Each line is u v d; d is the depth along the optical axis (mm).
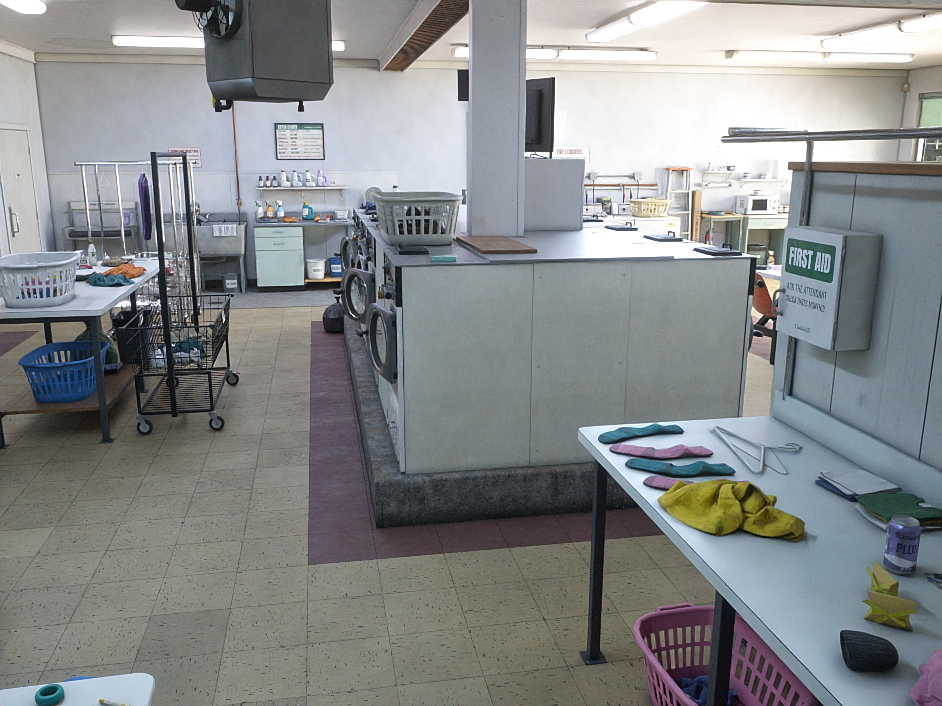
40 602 3325
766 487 2307
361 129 10945
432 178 11264
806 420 2723
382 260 4584
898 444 2323
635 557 3694
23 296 4985
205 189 10772
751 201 11754
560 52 9424
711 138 11840
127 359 6781
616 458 2526
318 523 4033
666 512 2147
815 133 2129
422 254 4150
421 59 10819
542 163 5159
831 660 1521
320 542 3837
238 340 7963
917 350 2233
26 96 9770
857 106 12125
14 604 3310
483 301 3880
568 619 3204
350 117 10884
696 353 4143
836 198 2552
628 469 2438
